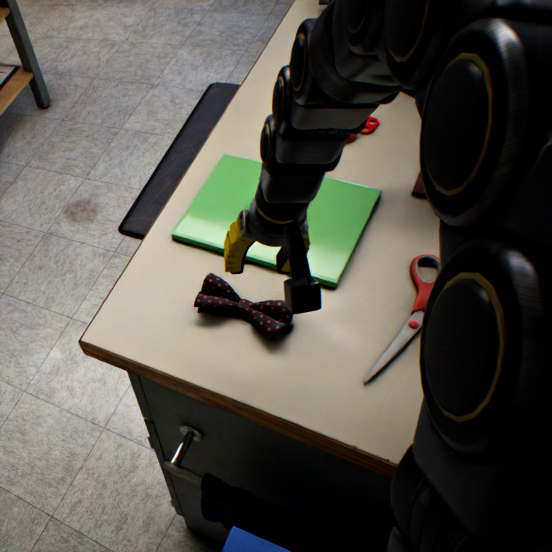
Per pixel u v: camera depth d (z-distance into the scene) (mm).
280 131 347
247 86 872
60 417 1721
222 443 779
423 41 139
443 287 132
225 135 834
